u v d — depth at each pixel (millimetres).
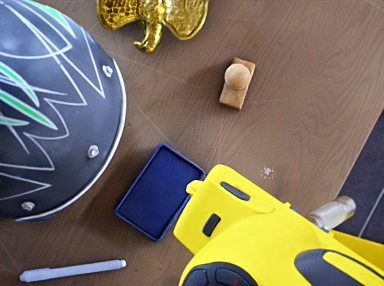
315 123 1324
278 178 1317
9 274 1315
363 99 1325
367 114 1323
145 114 1333
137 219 1305
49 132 1080
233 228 850
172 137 1328
